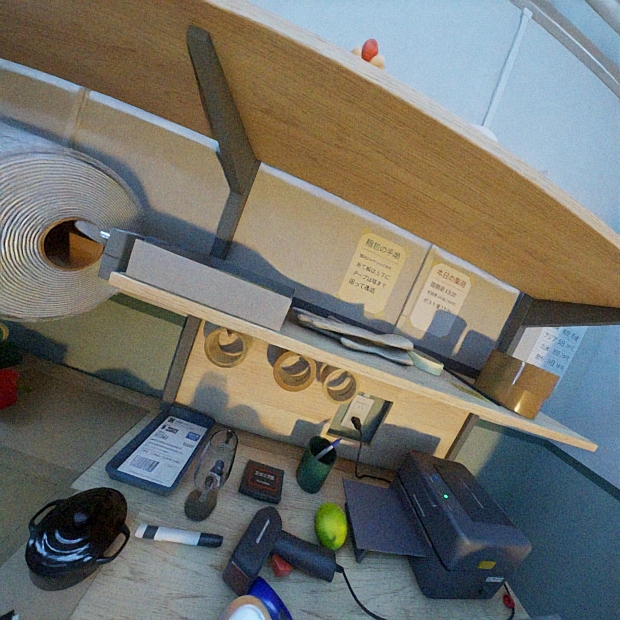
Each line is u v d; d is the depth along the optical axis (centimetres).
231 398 50.5
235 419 51.5
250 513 35.0
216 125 27.8
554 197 21.0
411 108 18.7
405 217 40.7
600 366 61.1
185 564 25.7
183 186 45.1
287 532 31.4
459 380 42.1
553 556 53.1
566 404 65.5
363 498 40.4
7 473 25.7
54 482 27.5
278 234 48.6
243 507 35.5
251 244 48.4
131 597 21.0
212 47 19.6
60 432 34.0
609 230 22.3
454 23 44.2
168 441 40.9
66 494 26.9
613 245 22.9
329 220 49.1
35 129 40.3
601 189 54.4
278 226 48.3
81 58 28.0
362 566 33.1
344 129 24.8
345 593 28.8
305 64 18.4
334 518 34.2
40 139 40.7
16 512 22.8
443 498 36.1
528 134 50.0
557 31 44.8
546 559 54.2
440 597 30.8
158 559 25.1
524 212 25.2
